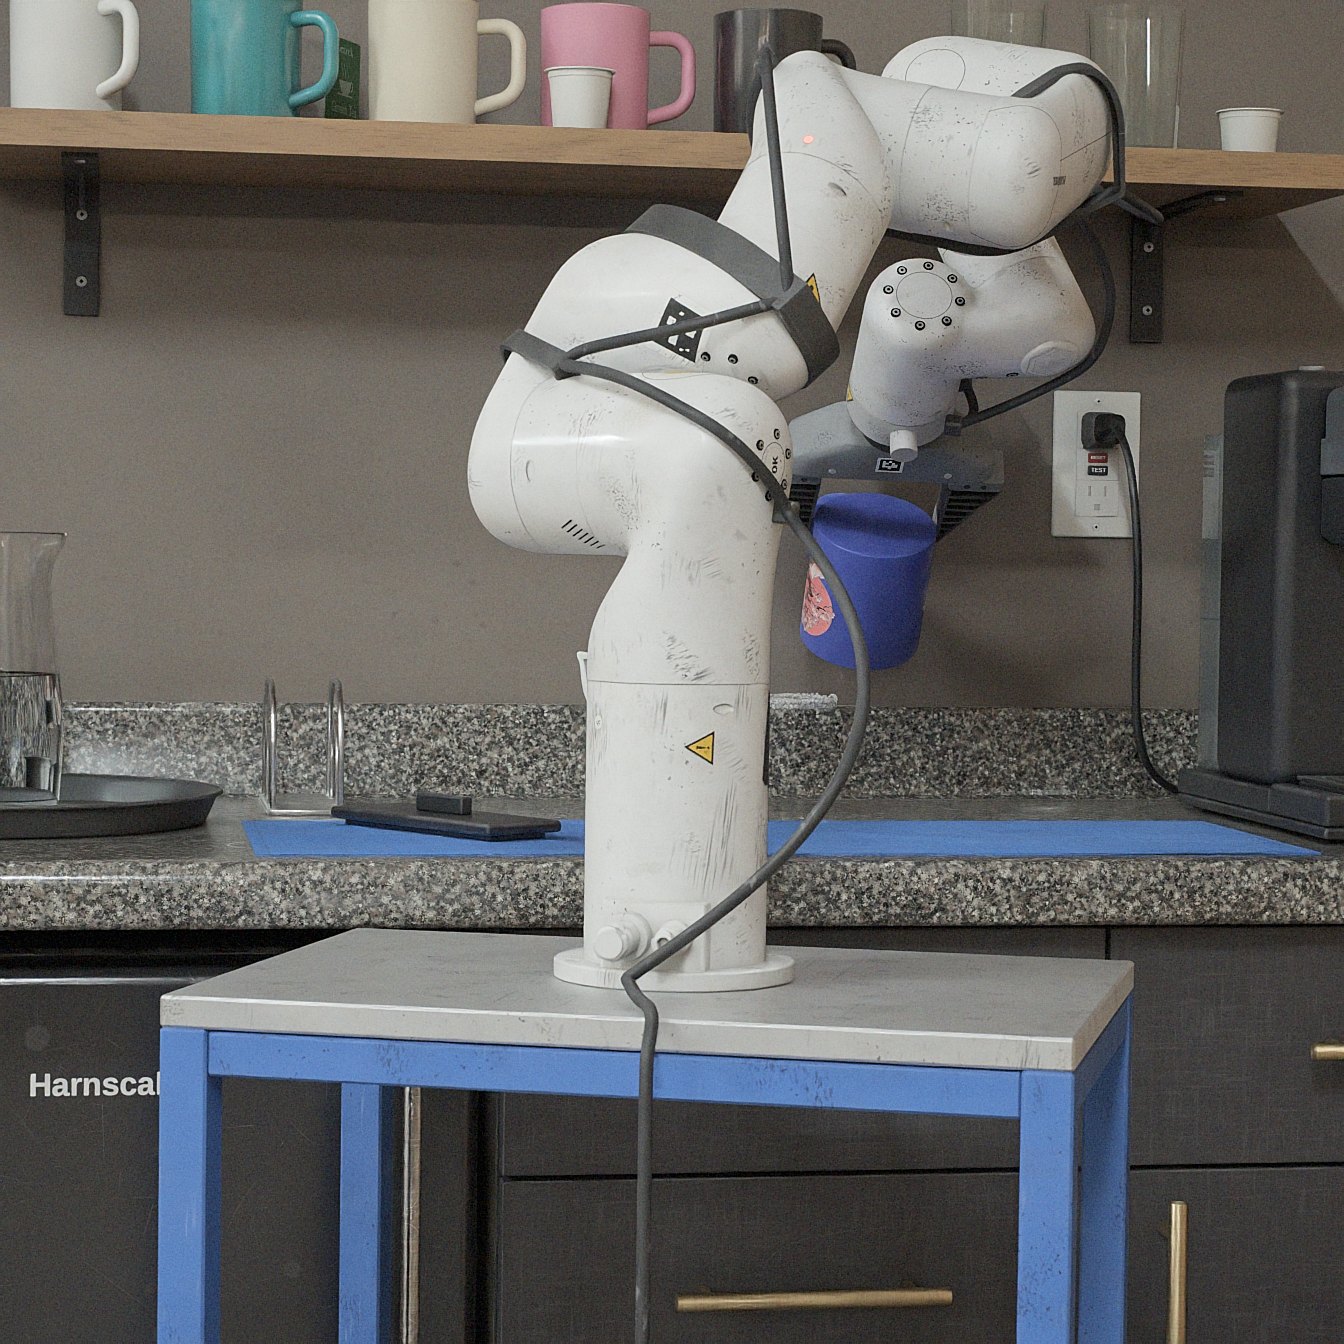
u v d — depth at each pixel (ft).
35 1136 6.465
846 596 5.365
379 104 7.668
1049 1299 5.047
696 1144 6.651
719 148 7.576
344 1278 6.272
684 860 5.515
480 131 7.483
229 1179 6.531
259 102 7.600
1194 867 6.719
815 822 5.185
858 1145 6.707
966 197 6.102
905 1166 6.725
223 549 8.146
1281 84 8.549
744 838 5.563
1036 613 8.495
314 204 8.150
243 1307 6.545
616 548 5.641
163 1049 5.360
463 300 8.220
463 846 6.829
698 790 5.513
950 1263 6.748
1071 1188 5.037
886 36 8.372
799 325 5.685
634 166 7.560
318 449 8.175
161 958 6.701
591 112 7.587
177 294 8.103
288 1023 5.310
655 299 5.764
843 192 5.853
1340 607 7.536
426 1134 6.593
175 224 8.096
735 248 5.729
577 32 7.724
